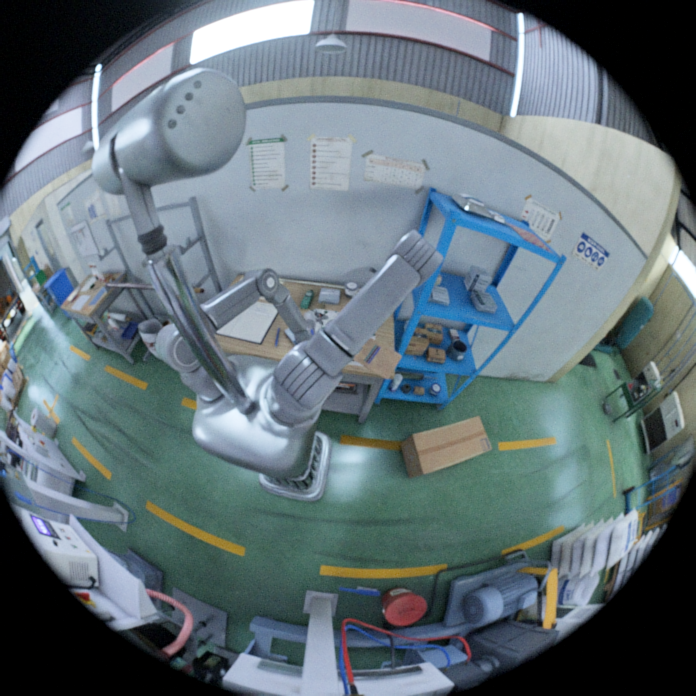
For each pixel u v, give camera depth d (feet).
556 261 2.252
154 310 6.637
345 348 1.340
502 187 2.760
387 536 3.894
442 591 2.705
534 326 4.992
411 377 6.139
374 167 3.023
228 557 3.105
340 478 4.834
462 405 6.309
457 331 5.430
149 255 0.626
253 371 2.068
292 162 3.059
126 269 4.772
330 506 4.356
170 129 0.275
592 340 4.812
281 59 6.764
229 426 1.690
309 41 5.558
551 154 5.178
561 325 4.726
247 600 2.360
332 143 2.766
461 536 3.746
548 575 1.317
